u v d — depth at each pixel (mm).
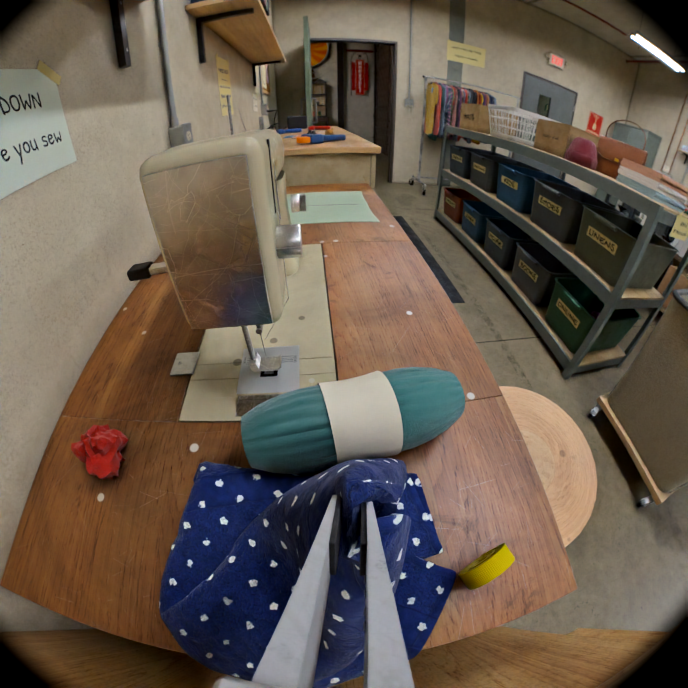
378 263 546
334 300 460
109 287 435
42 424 255
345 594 104
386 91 5142
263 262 223
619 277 840
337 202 830
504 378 1273
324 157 981
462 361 362
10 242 208
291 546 166
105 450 224
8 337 213
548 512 207
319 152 953
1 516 153
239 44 977
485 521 214
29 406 237
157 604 155
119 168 424
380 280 502
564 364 1241
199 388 336
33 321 256
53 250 288
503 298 1756
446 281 1882
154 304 470
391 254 574
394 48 2539
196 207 181
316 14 2179
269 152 200
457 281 1895
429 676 148
